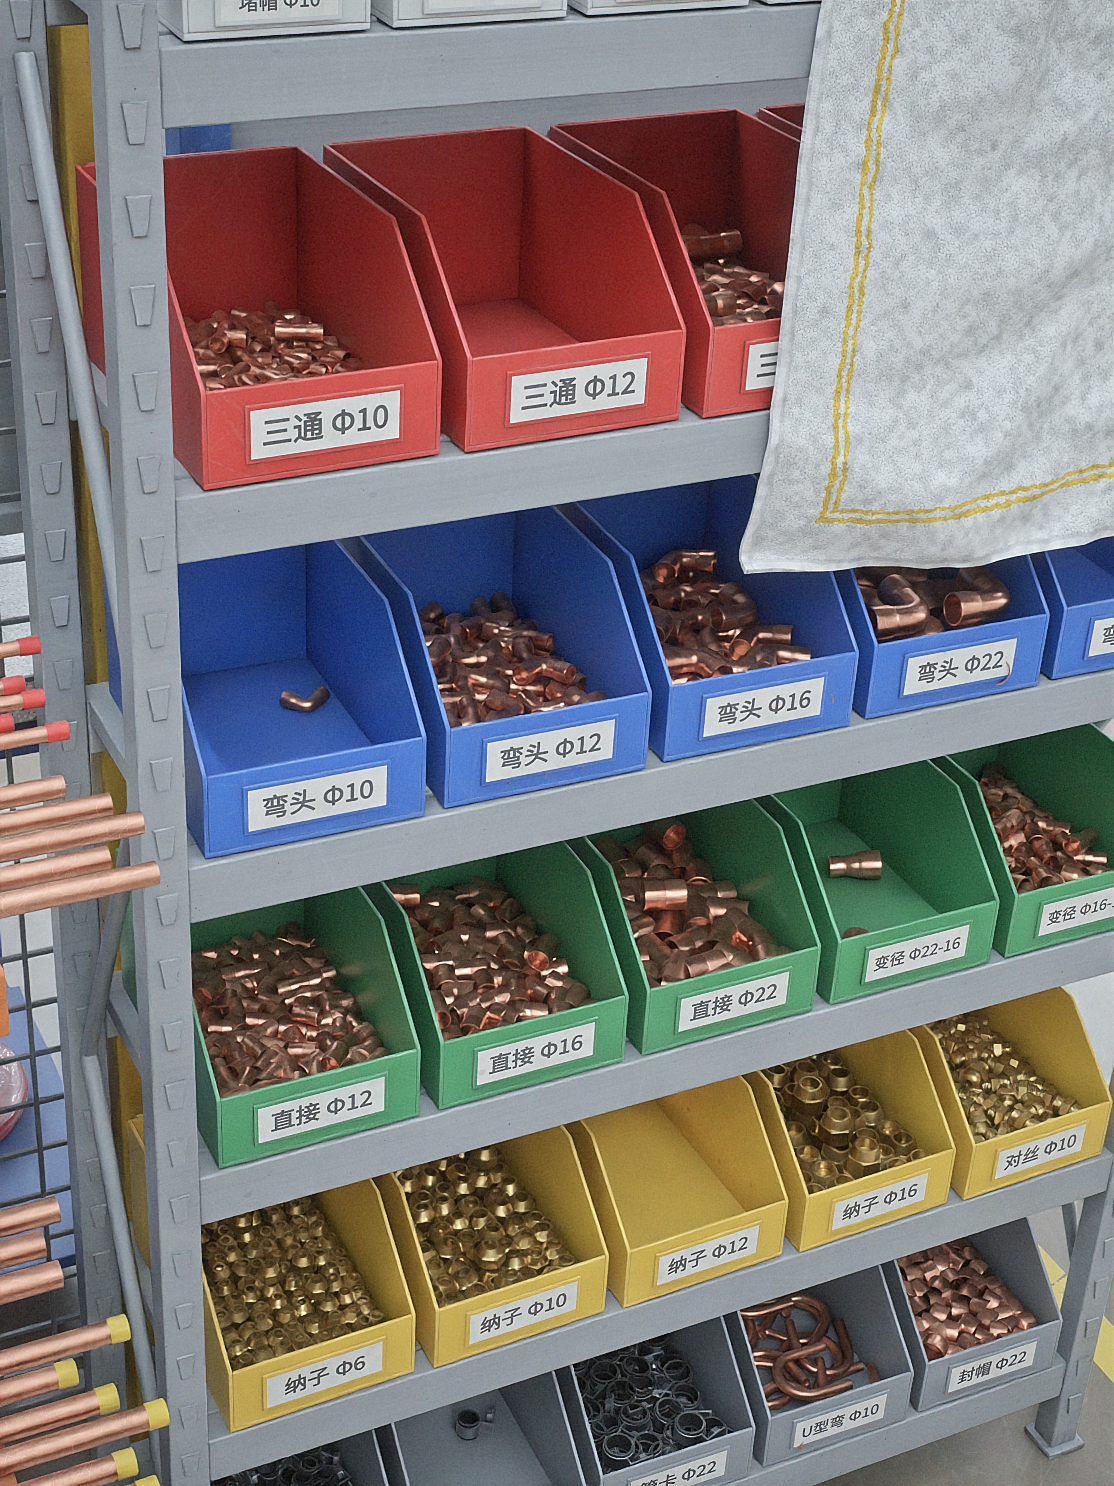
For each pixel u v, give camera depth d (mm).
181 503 1325
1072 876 1906
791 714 1615
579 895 1723
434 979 1745
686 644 1692
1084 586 1853
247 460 1330
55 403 1505
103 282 1261
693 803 1615
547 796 1553
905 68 1395
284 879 1488
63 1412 1451
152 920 1454
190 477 1349
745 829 1818
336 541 1578
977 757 2055
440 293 1381
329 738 1586
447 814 1523
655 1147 2012
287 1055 1656
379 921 1638
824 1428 2048
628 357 1414
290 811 1464
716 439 1472
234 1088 1620
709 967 1755
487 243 1592
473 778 1521
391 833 1509
